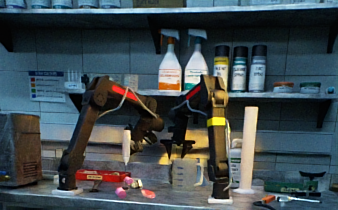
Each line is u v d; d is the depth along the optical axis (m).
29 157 1.442
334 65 1.572
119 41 1.723
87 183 1.598
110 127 1.788
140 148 1.533
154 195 1.328
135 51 1.719
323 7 1.342
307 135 1.620
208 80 1.268
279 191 1.546
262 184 1.723
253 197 1.412
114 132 1.789
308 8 1.352
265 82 1.638
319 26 1.552
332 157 1.652
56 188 1.436
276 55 1.606
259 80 1.508
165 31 1.550
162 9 1.449
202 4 1.476
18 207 1.444
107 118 1.816
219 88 1.320
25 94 1.872
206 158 1.763
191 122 1.740
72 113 1.846
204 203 1.253
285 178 1.696
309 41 1.570
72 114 1.846
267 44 1.603
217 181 1.249
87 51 1.763
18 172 1.381
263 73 1.509
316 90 1.464
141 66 1.728
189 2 1.634
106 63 1.758
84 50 1.765
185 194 1.418
